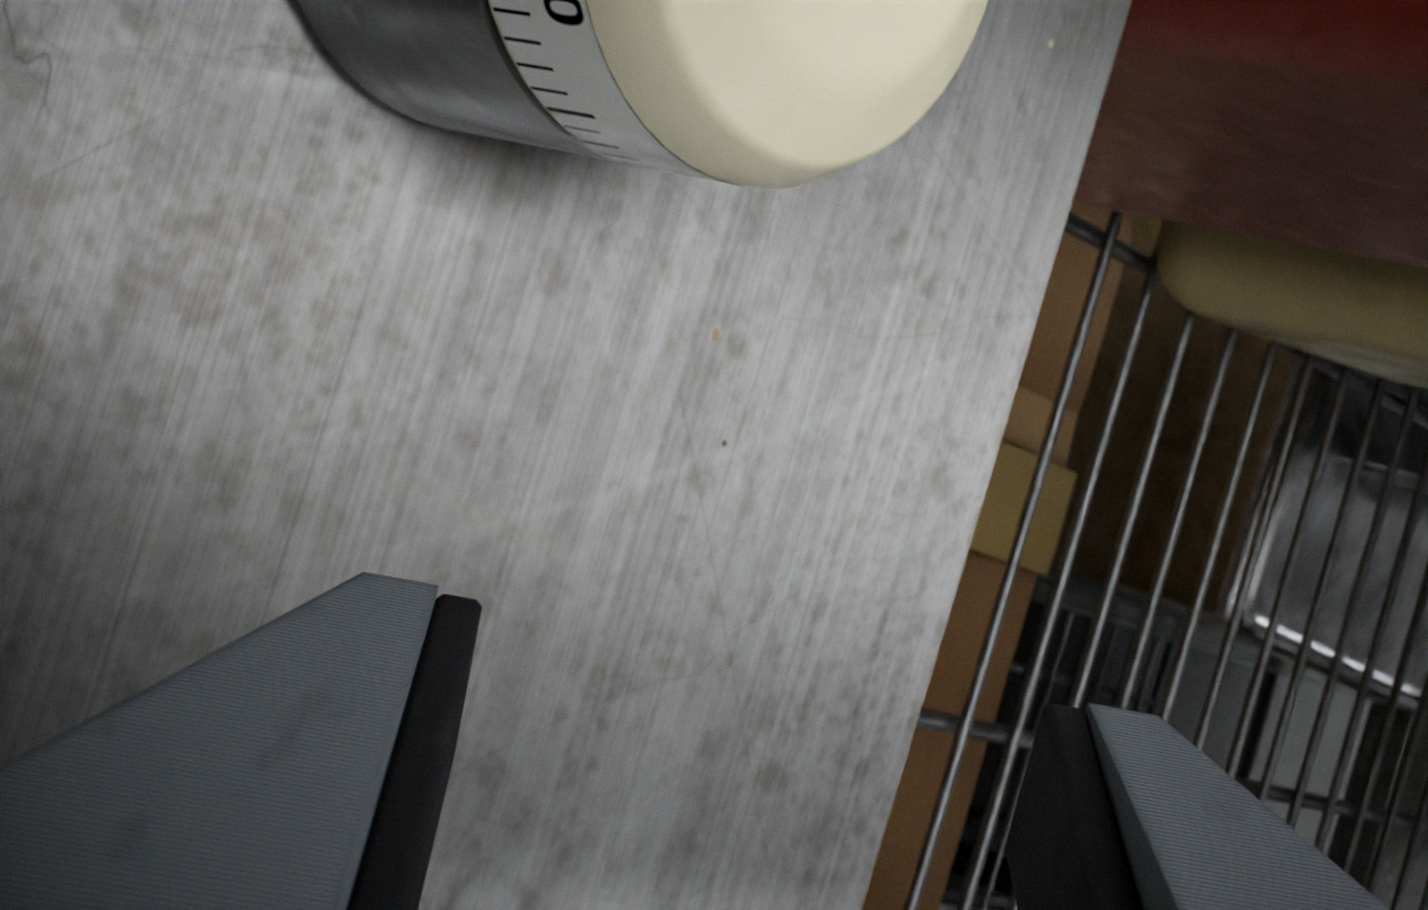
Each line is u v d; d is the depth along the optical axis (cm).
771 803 36.8
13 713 26.3
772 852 37.1
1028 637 189.0
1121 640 199.8
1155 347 116.9
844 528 36.9
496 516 31.2
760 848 36.8
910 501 38.0
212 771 8.3
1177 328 116.5
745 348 34.3
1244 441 86.9
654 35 23.8
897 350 37.0
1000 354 39.1
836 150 25.8
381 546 29.8
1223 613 111.4
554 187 30.9
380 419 29.4
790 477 35.6
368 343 29.0
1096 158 65.5
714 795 35.7
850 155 26.1
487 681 31.7
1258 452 112.3
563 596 32.5
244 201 27.3
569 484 32.1
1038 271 39.5
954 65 27.1
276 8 27.1
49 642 26.4
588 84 24.6
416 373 29.7
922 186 36.7
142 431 26.8
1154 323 117.2
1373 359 78.9
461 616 10.4
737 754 35.9
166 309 26.8
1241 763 197.5
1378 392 94.2
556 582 32.3
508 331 30.7
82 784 8.0
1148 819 9.7
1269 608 112.9
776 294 34.6
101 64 25.5
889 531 37.8
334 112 28.0
